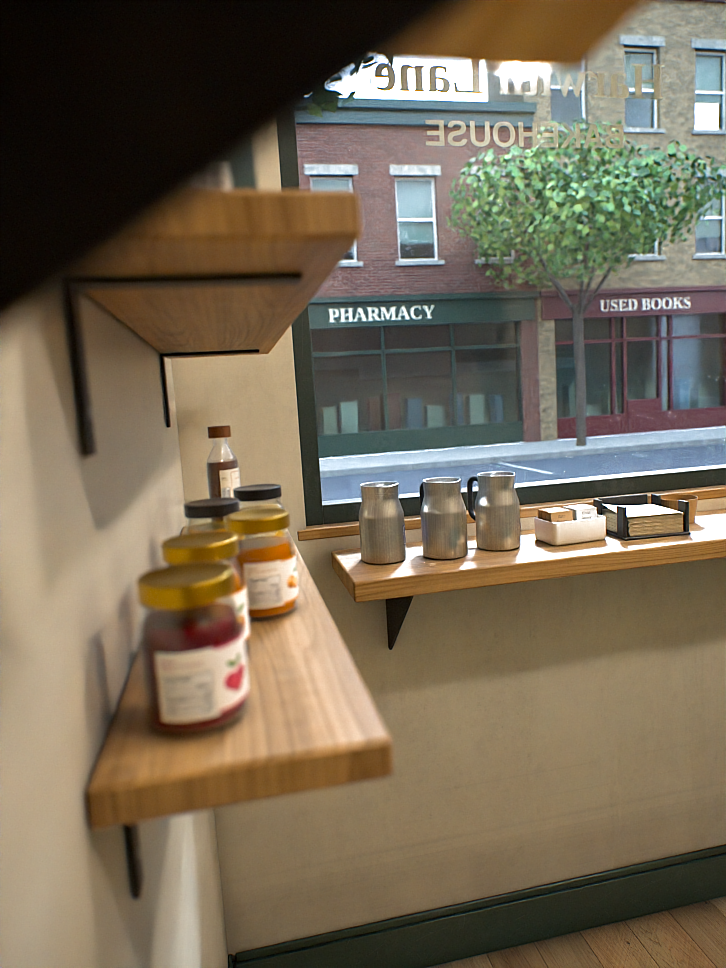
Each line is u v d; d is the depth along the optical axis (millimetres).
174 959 694
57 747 349
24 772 297
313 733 437
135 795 394
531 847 1637
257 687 514
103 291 504
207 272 457
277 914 1518
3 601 289
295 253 415
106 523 532
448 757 1564
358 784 1524
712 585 1664
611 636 1620
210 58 91
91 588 460
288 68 93
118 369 660
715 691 1700
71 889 352
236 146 93
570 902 1659
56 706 354
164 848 691
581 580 1586
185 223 366
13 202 88
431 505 1303
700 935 1639
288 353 1388
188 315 662
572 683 1611
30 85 87
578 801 1651
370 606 1484
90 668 437
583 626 1601
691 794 1719
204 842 1158
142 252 388
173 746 431
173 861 750
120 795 392
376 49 96
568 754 1630
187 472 1372
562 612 1585
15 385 331
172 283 463
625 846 1694
